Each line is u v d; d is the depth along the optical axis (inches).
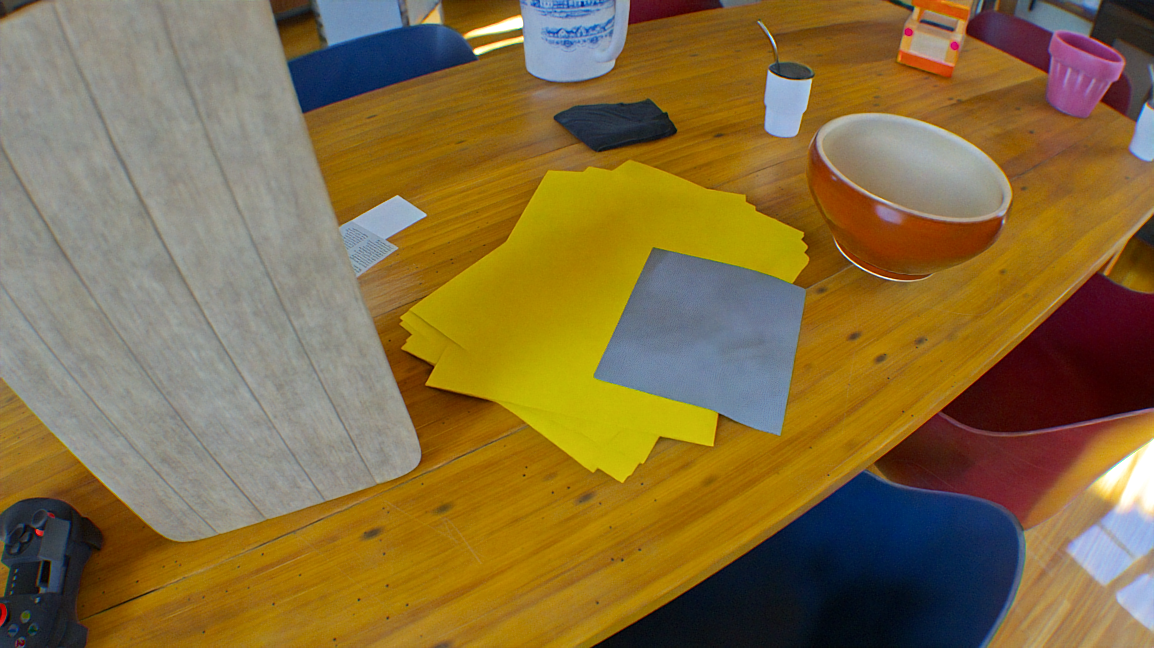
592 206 26.71
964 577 15.53
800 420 18.80
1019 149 30.69
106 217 9.63
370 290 24.32
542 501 17.41
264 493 16.26
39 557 12.41
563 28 34.41
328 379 14.42
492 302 22.84
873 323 21.54
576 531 16.68
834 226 22.31
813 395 19.45
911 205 25.40
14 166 8.22
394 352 21.85
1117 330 30.30
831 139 24.79
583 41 35.10
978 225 18.90
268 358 13.29
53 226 9.22
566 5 33.36
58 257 9.62
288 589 15.60
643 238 25.01
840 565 24.26
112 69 8.11
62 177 8.78
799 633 24.70
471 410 19.86
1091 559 40.51
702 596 26.68
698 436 18.25
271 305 12.42
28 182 8.52
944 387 19.21
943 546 17.63
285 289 12.31
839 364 20.29
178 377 12.58
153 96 8.72
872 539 22.26
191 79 8.83
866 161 25.81
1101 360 31.51
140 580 15.60
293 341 13.27
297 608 15.20
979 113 33.90
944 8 36.15
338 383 14.63
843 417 18.74
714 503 17.01
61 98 7.98
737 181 28.48
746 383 19.76
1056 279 22.70
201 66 8.77
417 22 90.46
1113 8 58.49
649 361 20.37
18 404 20.73
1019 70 39.77
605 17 34.85
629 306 22.22
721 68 38.28
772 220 25.60
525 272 23.91
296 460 15.88
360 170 31.19
